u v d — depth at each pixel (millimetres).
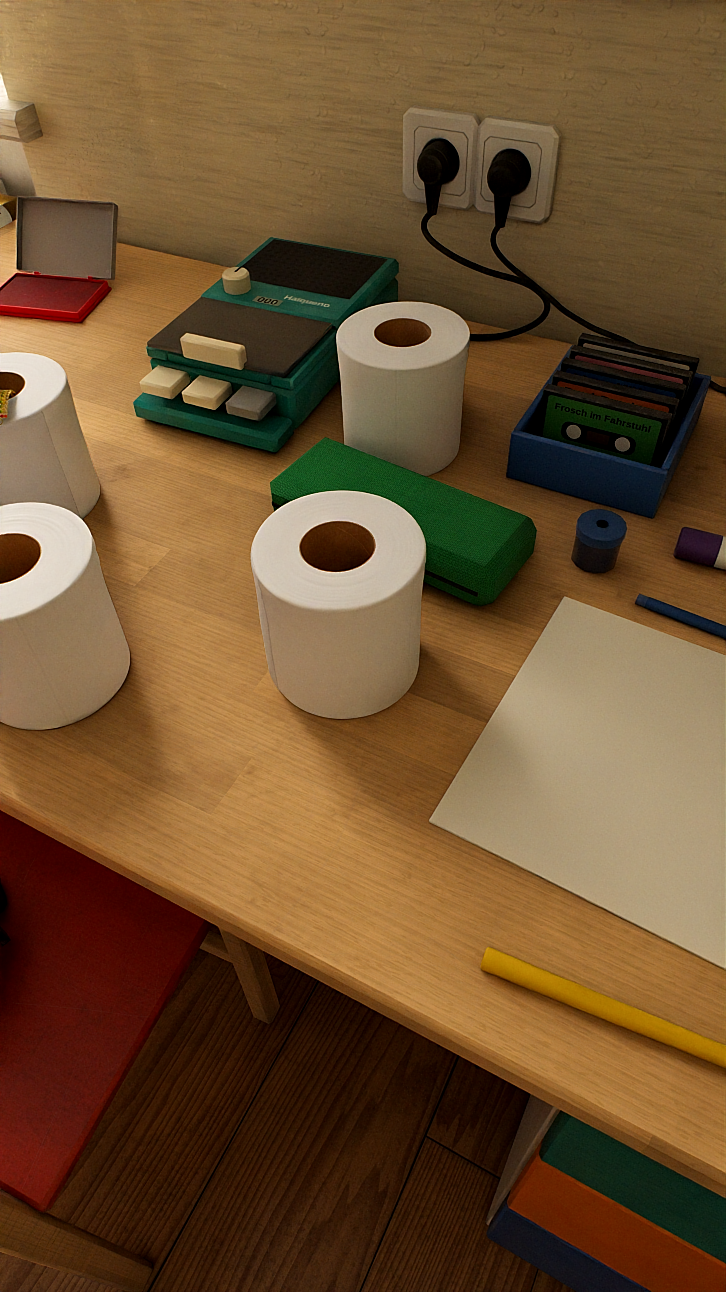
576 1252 722
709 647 569
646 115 697
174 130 914
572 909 450
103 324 889
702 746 514
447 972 430
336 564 532
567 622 585
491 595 584
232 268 794
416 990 424
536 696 543
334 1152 1003
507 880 462
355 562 528
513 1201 700
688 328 800
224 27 812
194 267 972
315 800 499
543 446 658
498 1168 988
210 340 710
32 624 469
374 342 644
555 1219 671
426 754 518
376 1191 976
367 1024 1099
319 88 809
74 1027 704
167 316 896
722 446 717
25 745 531
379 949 439
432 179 782
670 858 466
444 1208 963
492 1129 1015
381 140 815
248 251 977
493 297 872
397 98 781
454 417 678
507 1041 407
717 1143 376
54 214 942
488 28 708
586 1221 626
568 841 474
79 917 768
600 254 791
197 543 654
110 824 492
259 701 549
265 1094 1047
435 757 516
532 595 606
